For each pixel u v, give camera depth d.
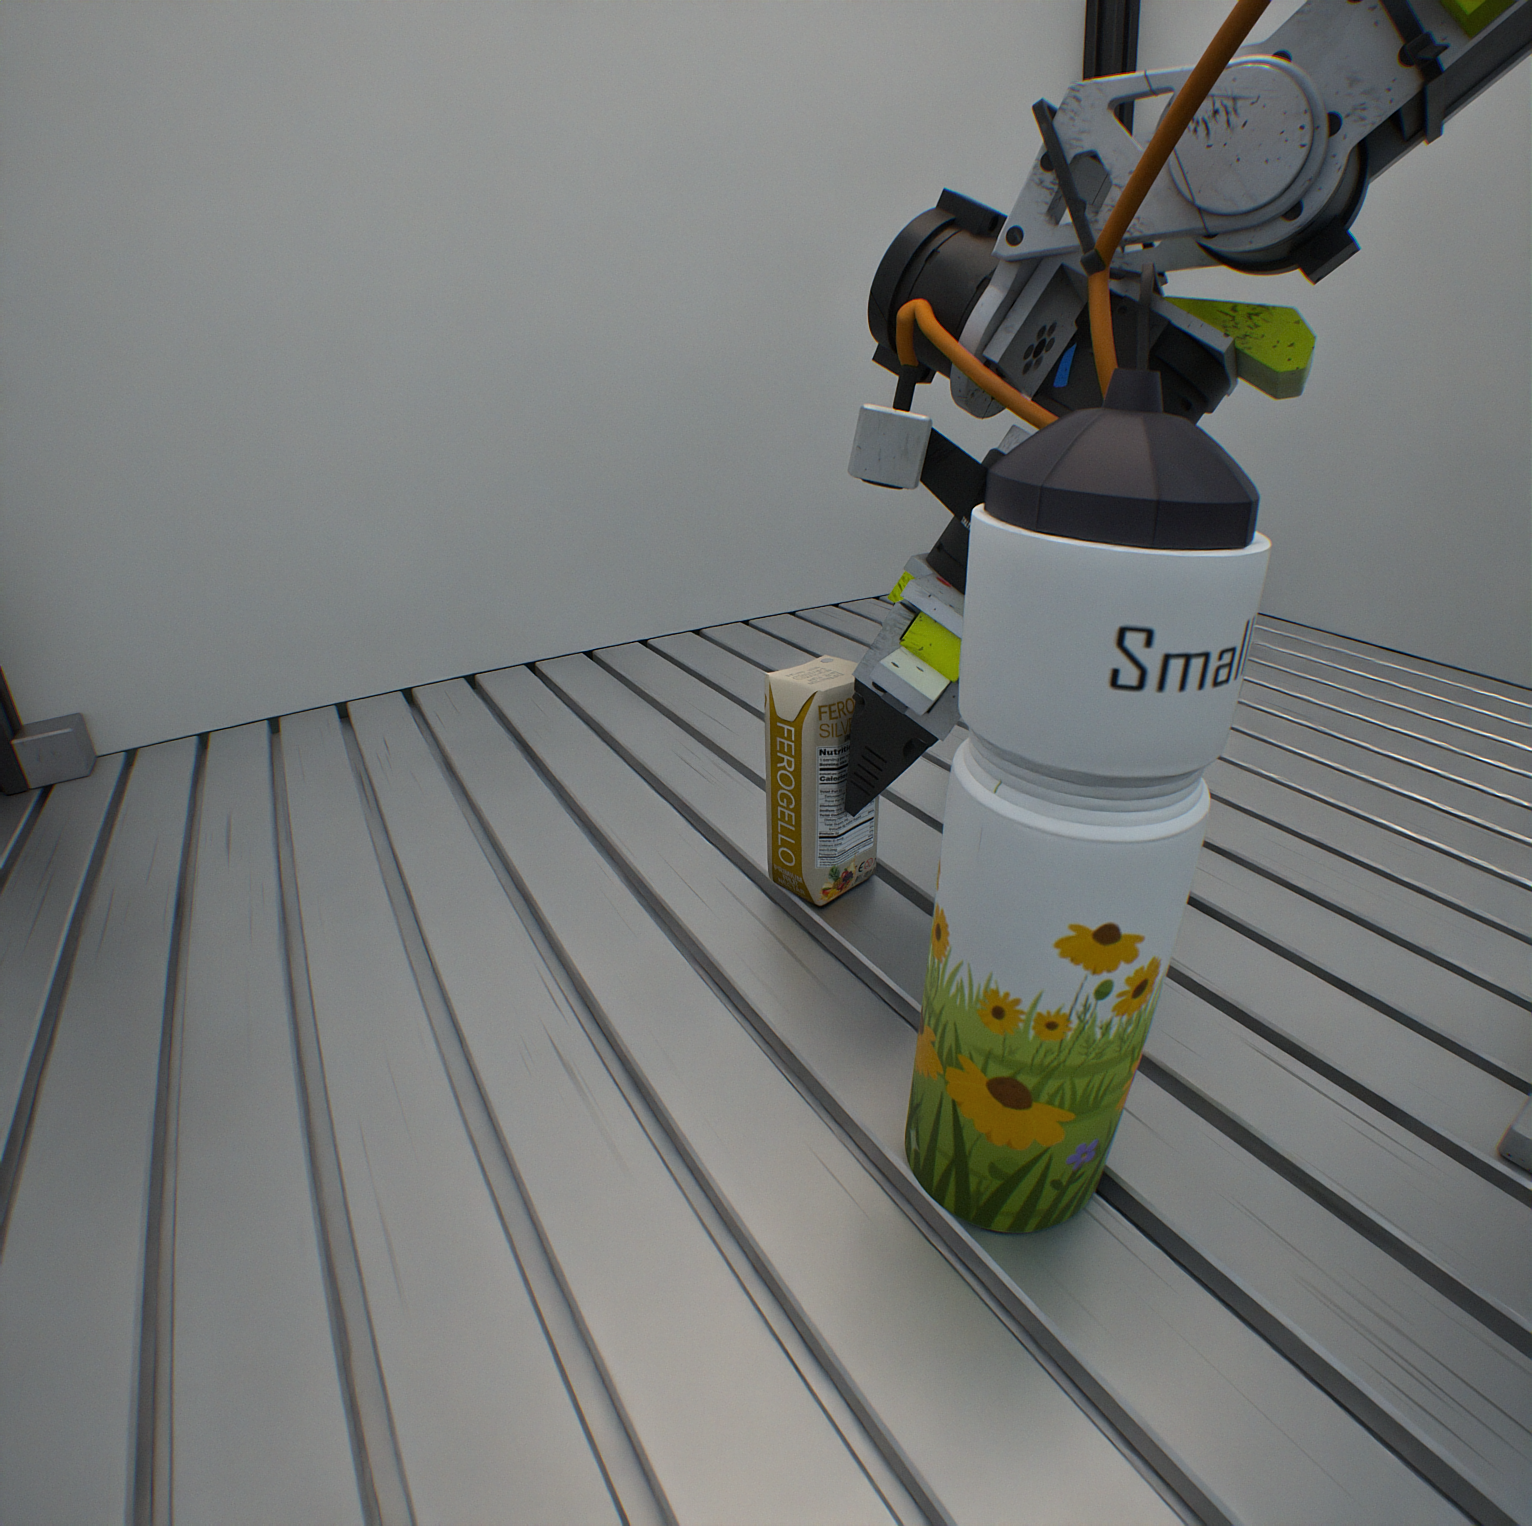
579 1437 0.174
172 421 0.496
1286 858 0.395
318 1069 0.297
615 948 0.349
